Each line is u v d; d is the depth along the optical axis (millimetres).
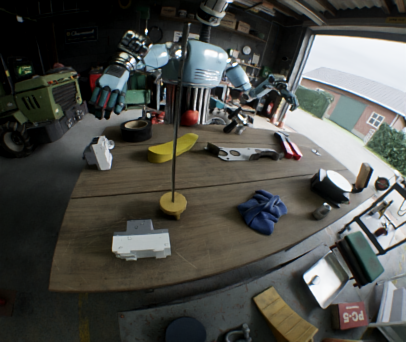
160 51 505
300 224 299
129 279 176
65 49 1845
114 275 175
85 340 383
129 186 317
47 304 447
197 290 749
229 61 748
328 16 1470
